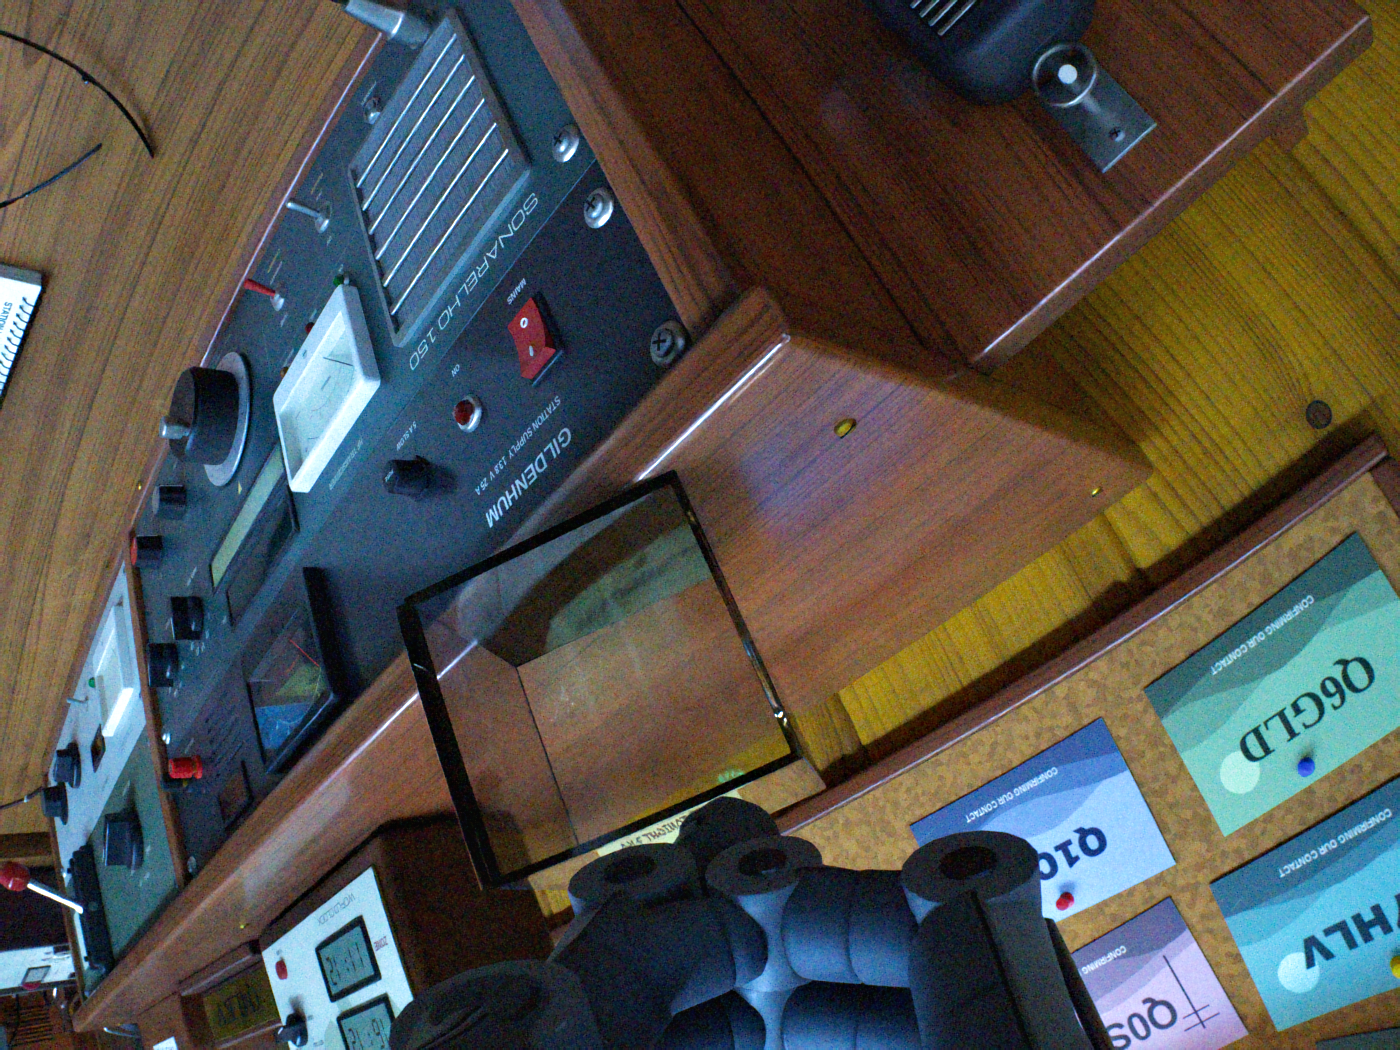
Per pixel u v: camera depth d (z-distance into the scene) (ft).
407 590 1.104
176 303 1.619
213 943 1.802
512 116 1.024
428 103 1.148
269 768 1.324
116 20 1.109
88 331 1.572
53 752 2.828
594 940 0.351
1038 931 0.299
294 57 1.303
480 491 1.008
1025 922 0.302
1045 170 0.892
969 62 0.829
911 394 0.802
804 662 1.458
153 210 1.424
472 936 1.324
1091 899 1.405
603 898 0.387
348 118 1.349
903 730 1.748
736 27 1.211
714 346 0.705
